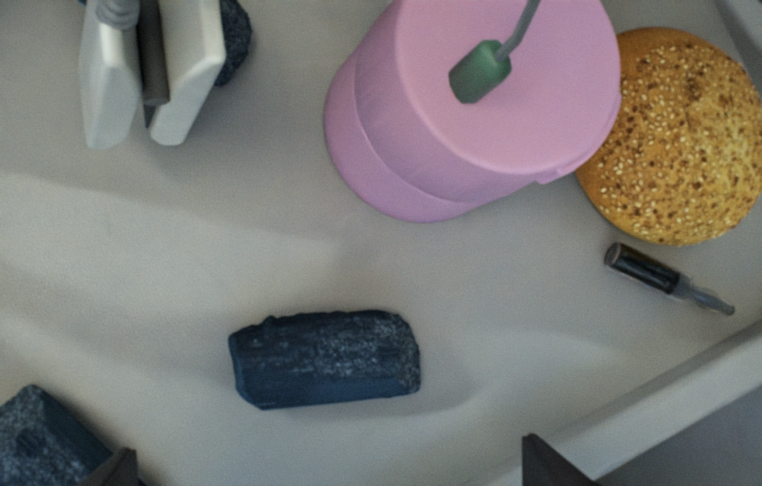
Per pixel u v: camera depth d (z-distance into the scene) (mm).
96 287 310
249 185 328
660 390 335
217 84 321
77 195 313
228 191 326
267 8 340
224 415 314
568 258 354
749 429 633
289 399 307
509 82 273
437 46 269
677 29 358
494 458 335
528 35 277
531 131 273
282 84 337
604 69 282
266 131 332
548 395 343
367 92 289
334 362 306
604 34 284
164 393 310
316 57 341
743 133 339
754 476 648
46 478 279
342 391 310
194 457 309
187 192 322
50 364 303
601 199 344
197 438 310
